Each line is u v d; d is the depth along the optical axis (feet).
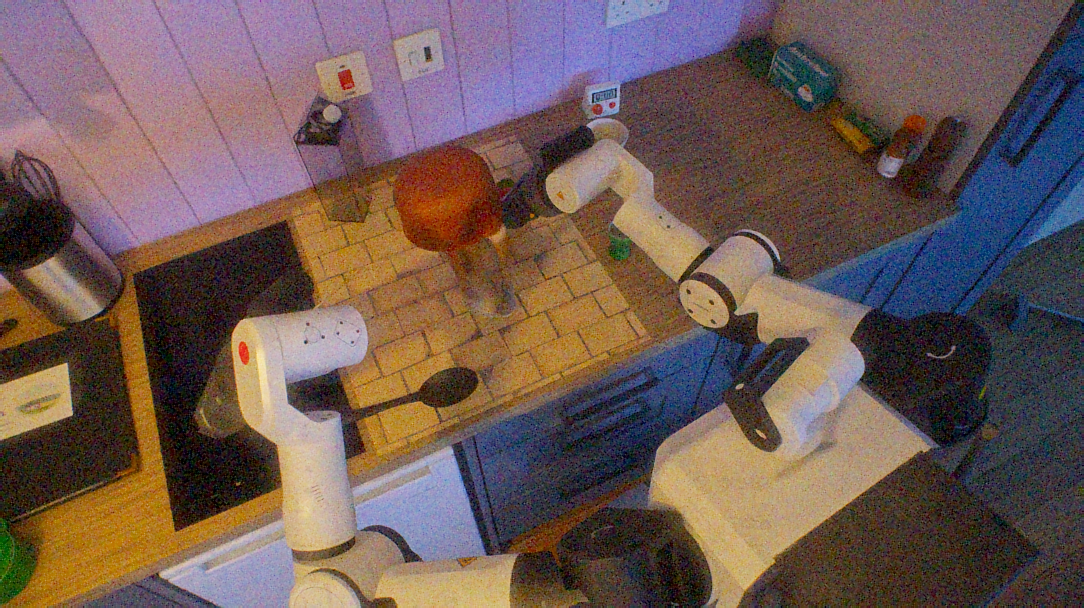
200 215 4.229
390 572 2.243
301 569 2.210
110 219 3.968
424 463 3.751
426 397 3.532
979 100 3.826
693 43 4.962
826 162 4.457
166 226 4.181
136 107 3.539
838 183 4.348
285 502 2.243
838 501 2.055
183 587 3.609
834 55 4.713
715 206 4.260
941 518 1.986
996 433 1.992
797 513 2.045
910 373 2.327
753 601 2.005
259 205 4.362
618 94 4.658
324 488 2.225
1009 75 3.606
